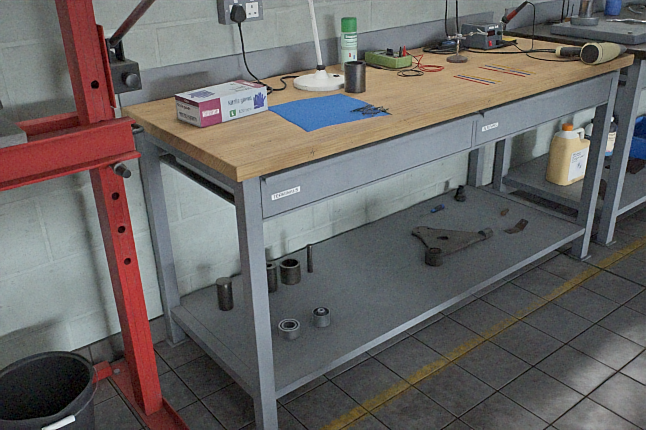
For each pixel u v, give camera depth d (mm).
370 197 2821
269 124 1760
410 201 3004
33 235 1937
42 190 1909
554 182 3197
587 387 2077
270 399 1854
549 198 3116
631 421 1936
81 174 1967
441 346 2292
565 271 2739
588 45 2291
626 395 2038
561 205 3343
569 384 2092
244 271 1669
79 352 2162
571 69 2254
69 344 2137
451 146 1989
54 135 1500
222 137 1668
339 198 2702
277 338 2096
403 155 1863
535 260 2831
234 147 1593
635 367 2160
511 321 2419
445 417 1972
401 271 2464
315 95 2026
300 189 1658
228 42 2130
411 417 1975
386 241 2690
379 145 1752
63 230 1991
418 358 2234
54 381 1913
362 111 1845
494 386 2093
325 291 2348
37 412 1918
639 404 2000
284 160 1551
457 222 2835
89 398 1778
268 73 2251
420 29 2645
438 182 3091
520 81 2118
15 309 1979
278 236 2559
